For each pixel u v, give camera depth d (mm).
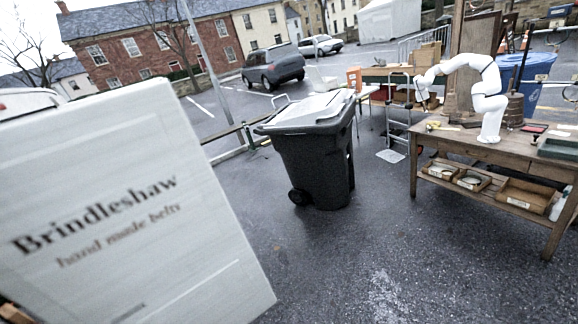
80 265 659
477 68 1471
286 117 2074
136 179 661
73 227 621
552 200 1620
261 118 4657
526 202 1587
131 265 733
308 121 1897
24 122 515
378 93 4368
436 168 2241
